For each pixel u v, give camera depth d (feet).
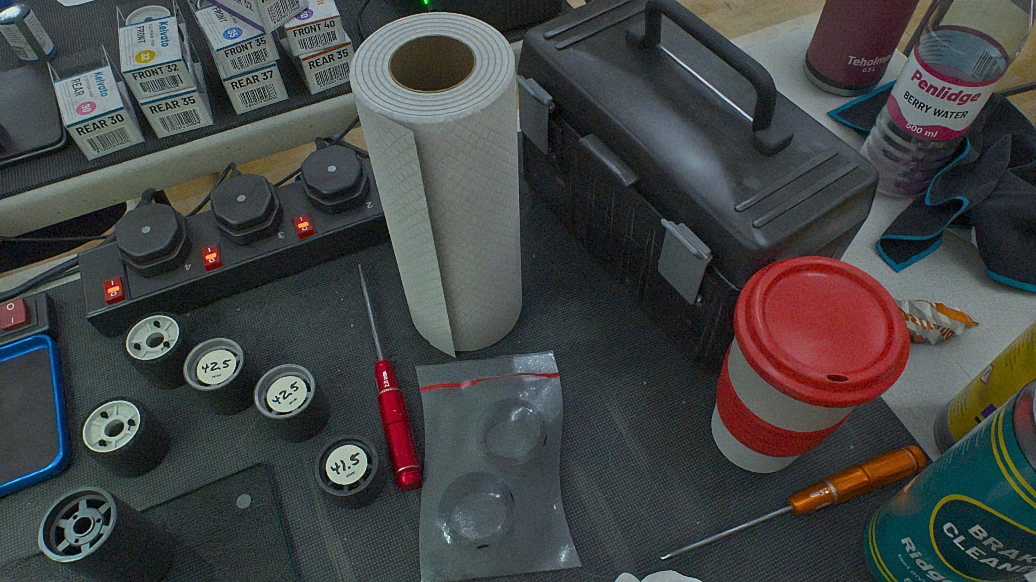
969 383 1.582
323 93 2.314
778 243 1.345
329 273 1.932
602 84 1.580
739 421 1.448
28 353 1.793
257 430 1.691
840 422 1.377
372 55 1.266
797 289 1.310
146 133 2.232
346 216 1.893
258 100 2.261
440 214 1.365
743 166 1.442
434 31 1.301
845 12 2.081
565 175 1.812
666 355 1.778
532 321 1.838
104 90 2.136
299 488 1.613
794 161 1.447
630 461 1.633
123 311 1.770
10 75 2.323
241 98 2.230
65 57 2.437
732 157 1.456
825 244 1.473
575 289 1.889
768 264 1.370
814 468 1.616
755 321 1.255
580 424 1.684
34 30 2.339
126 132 2.163
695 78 1.561
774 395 1.287
